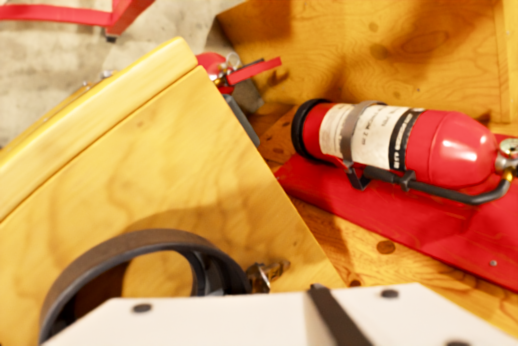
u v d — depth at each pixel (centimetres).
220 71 68.9
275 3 79.6
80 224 14.0
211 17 103.5
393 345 6.1
